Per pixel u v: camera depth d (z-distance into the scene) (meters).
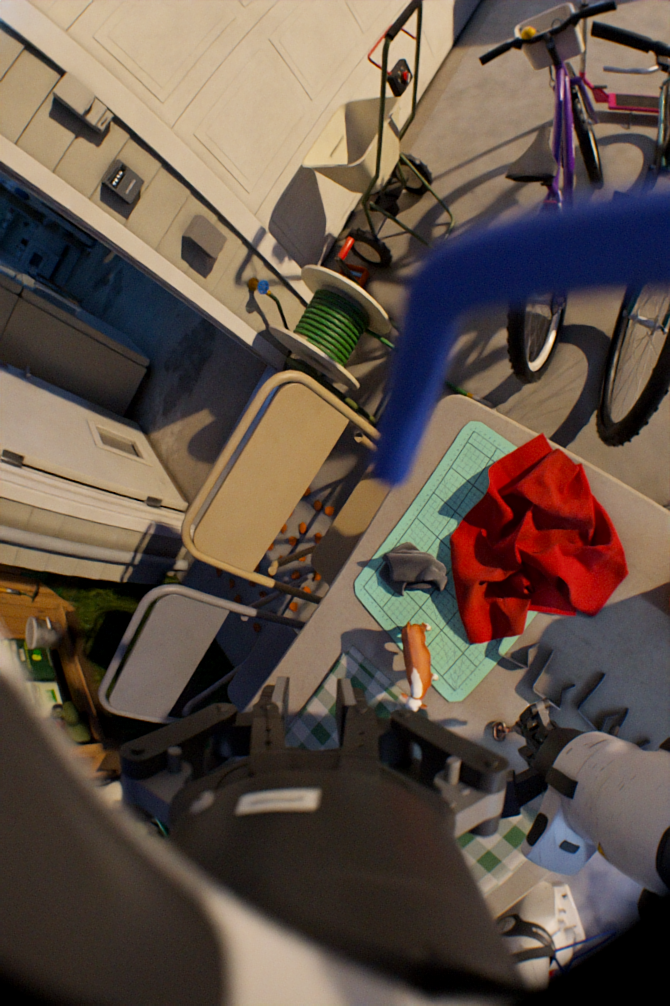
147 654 0.795
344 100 1.652
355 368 1.679
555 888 0.289
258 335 1.724
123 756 0.089
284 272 1.669
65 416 1.921
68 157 0.962
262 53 1.298
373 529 0.649
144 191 1.169
